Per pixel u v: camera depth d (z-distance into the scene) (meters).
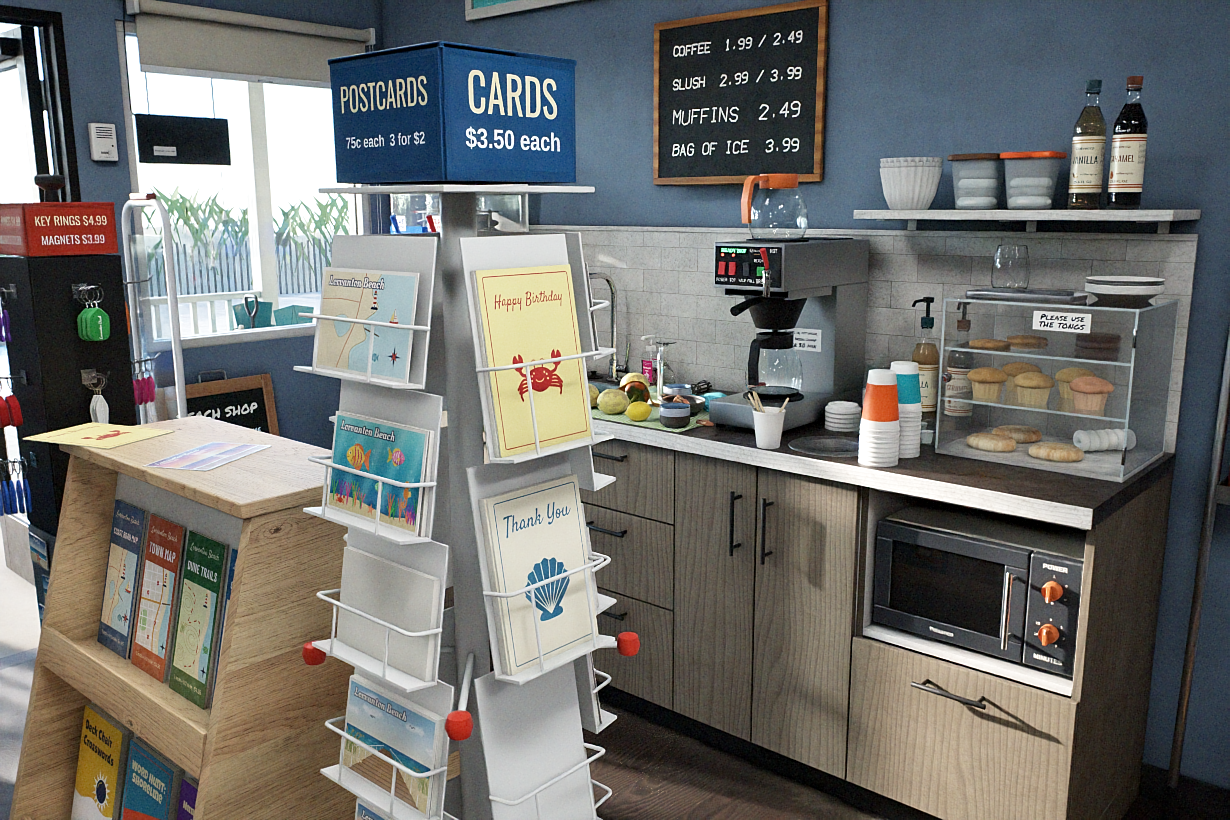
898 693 2.390
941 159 2.637
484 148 0.965
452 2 3.903
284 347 4.056
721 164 3.186
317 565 1.328
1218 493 2.295
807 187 3.019
